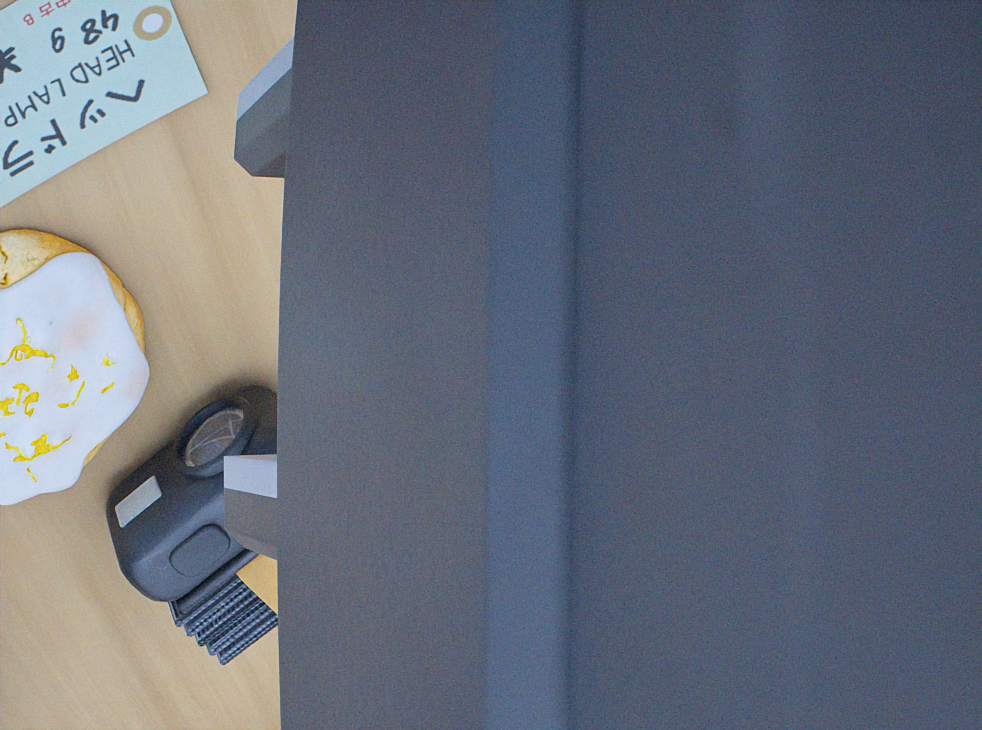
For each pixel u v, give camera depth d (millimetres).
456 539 51
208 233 305
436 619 53
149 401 329
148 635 381
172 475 327
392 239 54
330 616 62
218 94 280
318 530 63
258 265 317
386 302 55
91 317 291
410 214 53
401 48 53
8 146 261
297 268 63
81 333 292
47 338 286
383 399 56
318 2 60
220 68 275
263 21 271
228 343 329
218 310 321
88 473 335
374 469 57
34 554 343
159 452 336
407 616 55
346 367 59
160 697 399
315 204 61
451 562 52
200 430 331
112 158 278
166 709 403
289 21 274
